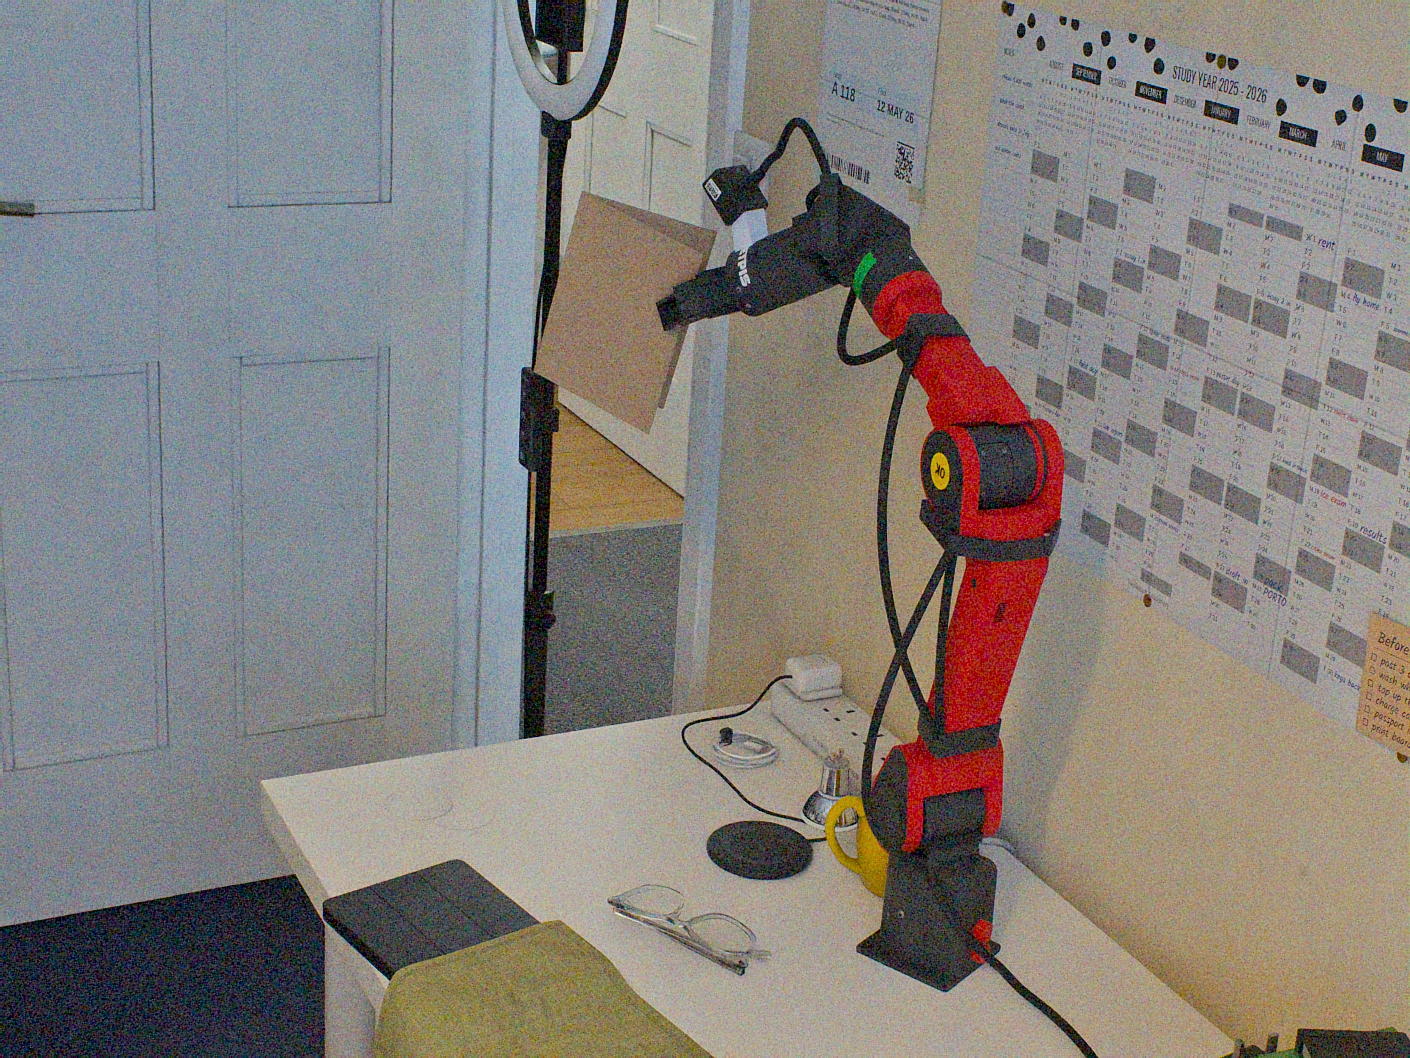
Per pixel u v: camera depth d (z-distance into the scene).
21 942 3.056
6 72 2.717
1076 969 1.736
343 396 3.075
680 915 1.770
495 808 1.920
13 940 3.059
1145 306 1.701
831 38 2.101
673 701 2.567
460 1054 1.555
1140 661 1.752
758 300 1.784
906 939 1.714
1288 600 1.582
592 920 1.752
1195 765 1.701
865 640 2.157
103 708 3.057
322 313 3.006
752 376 2.325
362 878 1.788
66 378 2.879
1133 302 1.714
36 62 2.730
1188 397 1.664
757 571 2.359
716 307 1.783
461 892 1.753
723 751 2.034
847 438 2.151
